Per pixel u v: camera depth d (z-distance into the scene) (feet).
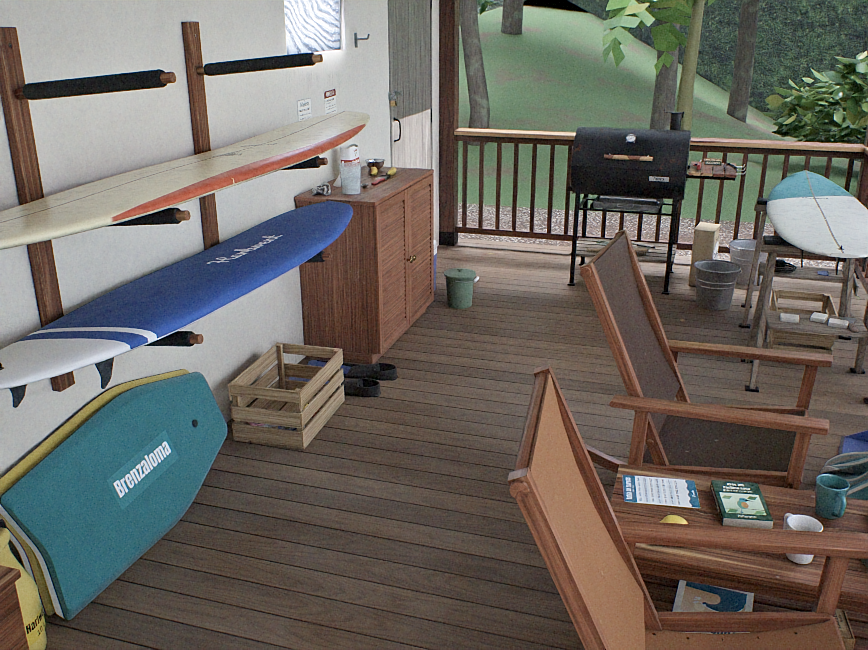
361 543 9.854
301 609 8.776
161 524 9.885
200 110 11.008
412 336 16.029
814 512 7.784
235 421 12.115
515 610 8.757
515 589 9.068
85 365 7.273
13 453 8.685
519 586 9.121
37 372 6.999
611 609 5.767
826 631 6.326
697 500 7.966
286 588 9.095
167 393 10.413
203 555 9.643
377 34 16.718
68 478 8.825
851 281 15.658
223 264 10.008
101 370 7.631
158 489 9.953
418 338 15.933
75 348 7.519
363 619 8.631
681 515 7.742
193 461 10.590
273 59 10.449
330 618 8.646
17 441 8.720
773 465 8.744
